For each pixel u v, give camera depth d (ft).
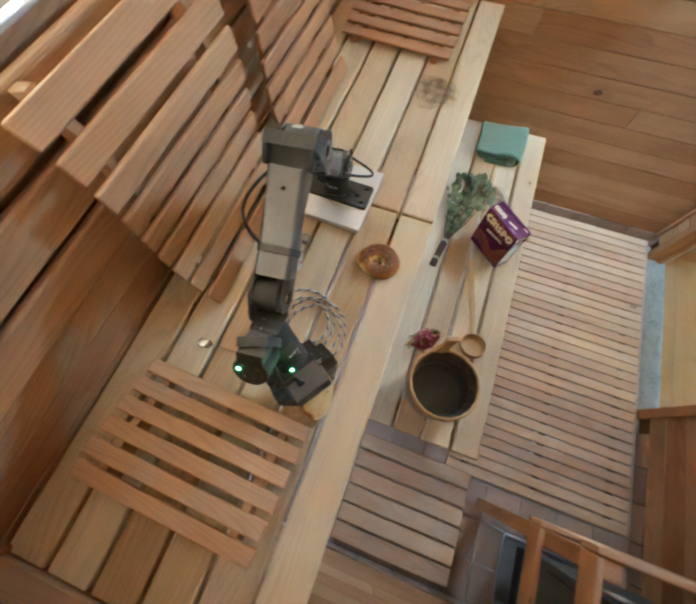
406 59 3.763
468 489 4.992
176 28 1.710
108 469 2.125
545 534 3.220
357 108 3.503
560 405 5.365
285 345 1.997
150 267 2.594
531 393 5.436
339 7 4.112
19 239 1.555
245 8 2.543
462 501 4.846
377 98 3.632
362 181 3.093
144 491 2.054
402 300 2.732
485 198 4.732
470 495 4.963
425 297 4.398
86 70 1.423
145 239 1.929
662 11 3.686
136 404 2.287
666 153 4.952
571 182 5.924
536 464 5.067
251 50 2.685
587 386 5.465
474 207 4.775
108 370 2.532
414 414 3.882
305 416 2.422
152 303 2.749
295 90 3.005
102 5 1.564
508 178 5.069
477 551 4.717
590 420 5.285
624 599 3.124
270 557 3.588
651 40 3.925
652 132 4.773
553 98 4.837
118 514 2.217
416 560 4.602
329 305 2.688
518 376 5.535
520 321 5.871
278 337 1.857
